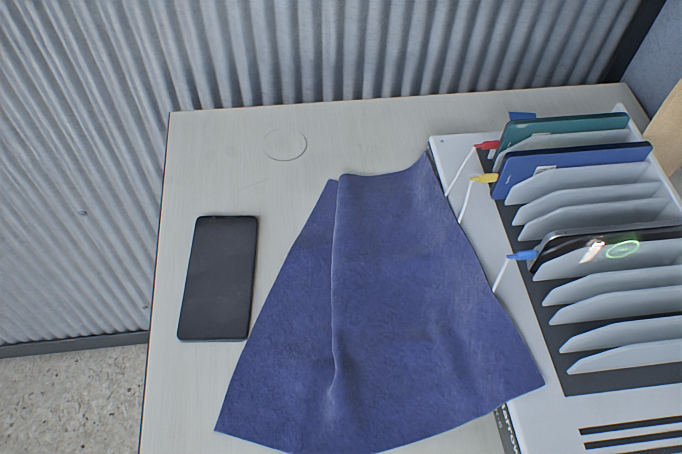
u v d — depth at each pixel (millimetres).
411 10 727
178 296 587
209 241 618
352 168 701
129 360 1460
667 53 751
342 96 841
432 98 783
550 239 497
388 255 614
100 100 779
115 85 760
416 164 689
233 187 677
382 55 781
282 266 607
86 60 721
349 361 534
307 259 610
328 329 565
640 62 809
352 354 543
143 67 747
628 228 501
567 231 497
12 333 1359
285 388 527
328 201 665
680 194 690
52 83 747
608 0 754
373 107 769
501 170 566
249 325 566
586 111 776
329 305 582
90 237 1065
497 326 511
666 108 581
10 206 955
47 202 960
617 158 570
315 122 748
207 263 601
